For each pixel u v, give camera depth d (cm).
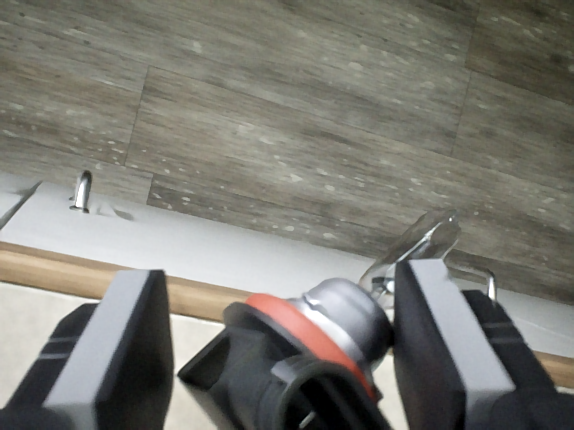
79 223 49.0
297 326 9.9
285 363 8.4
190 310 28.0
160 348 10.0
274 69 122.8
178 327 27.9
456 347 7.8
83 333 8.5
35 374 8.4
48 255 27.2
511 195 140.4
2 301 25.7
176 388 28.1
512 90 138.7
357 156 129.1
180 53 117.4
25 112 110.5
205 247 55.3
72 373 7.6
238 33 120.3
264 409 8.3
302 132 125.4
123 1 113.9
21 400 7.8
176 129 118.2
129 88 115.2
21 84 110.0
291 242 101.9
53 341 9.2
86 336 8.4
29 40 109.9
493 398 7.1
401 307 10.1
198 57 118.5
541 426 6.1
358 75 128.0
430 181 134.3
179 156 118.7
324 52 125.6
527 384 7.8
